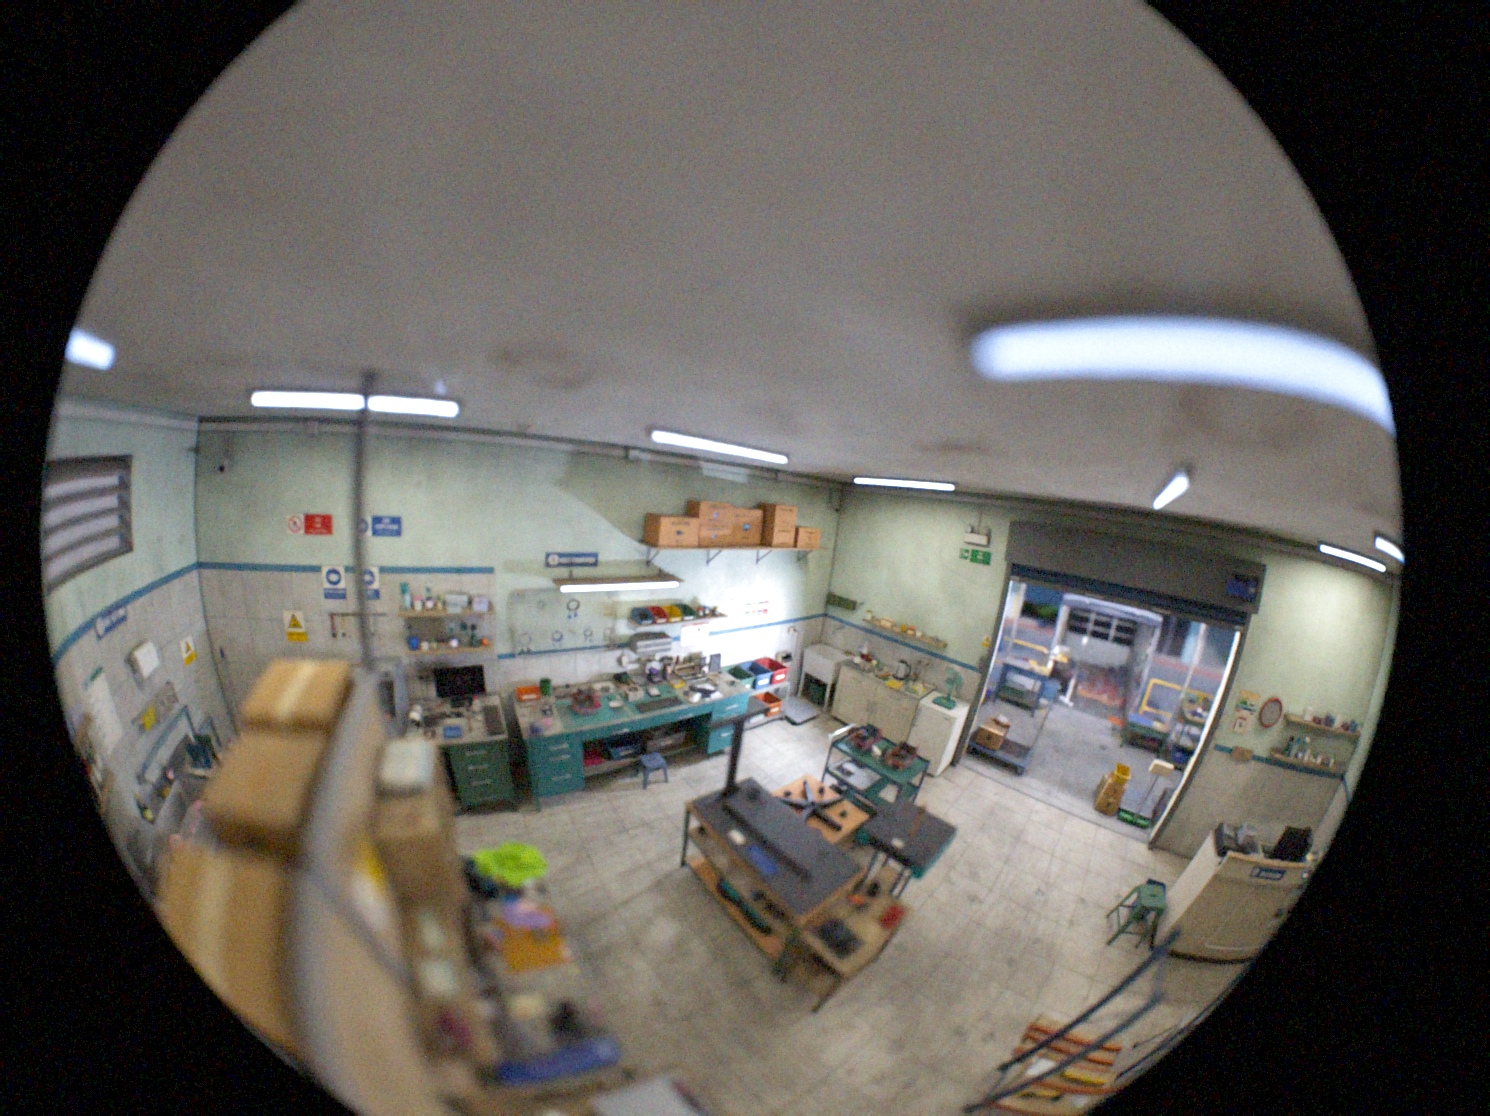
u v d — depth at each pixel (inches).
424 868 32.90
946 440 62.29
